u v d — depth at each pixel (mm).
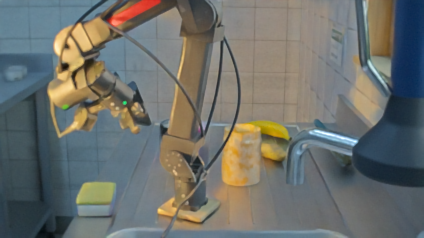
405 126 389
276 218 1027
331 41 1844
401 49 384
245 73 2623
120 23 972
